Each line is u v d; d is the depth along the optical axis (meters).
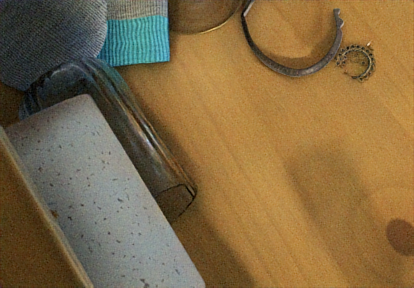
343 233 0.677
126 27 0.715
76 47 0.701
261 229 0.678
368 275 0.668
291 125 0.701
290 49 0.719
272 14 0.728
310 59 0.717
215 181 0.689
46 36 0.704
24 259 0.308
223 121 0.702
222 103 0.706
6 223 0.312
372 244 0.675
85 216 0.400
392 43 0.721
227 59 0.717
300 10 0.729
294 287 0.666
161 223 0.426
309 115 0.704
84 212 0.400
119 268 0.400
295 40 0.722
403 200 0.685
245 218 0.681
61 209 0.397
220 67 0.715
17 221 0.312
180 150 0.696
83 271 0.320
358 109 0.705
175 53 0.718
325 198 0.685
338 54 0.716
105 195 0.408
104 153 0.417
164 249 0.418
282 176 0.690
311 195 0.686
